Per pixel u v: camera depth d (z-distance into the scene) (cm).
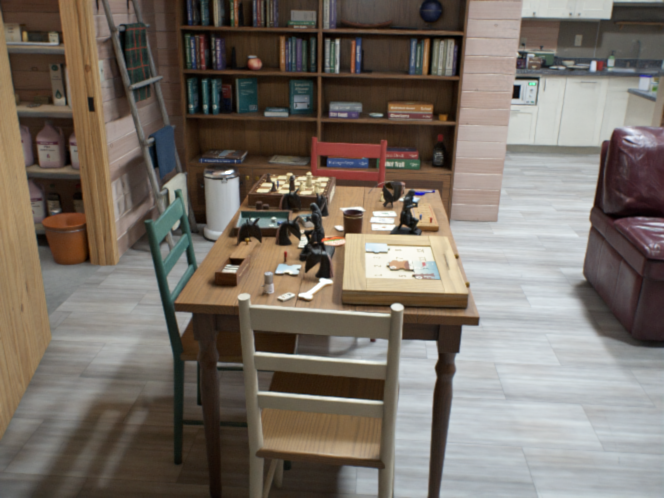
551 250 435.9
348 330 147.3
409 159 448.9
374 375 152.5
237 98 452.2
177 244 222.9
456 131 436.9
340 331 147.7
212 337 187.9
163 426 247.7
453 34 415.5
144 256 412.5
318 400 158.2
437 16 421.2
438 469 200.2
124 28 371.0
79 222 411.3
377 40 449.6
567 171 649.2
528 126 716.5
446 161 476.5
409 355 301.4
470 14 440.8
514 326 330.7
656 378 286.3
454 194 486.4
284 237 224.2
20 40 398.4
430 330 184.5
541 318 339.8
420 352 304.2
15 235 261.5
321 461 166.1
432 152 474.8
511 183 600.8
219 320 188.1
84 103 361.4
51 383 274.1
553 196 561.6
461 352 304.9
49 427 245.9
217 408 198.8
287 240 224.9
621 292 326.5
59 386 272.1
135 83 388.2
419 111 440.4
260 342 219.8
